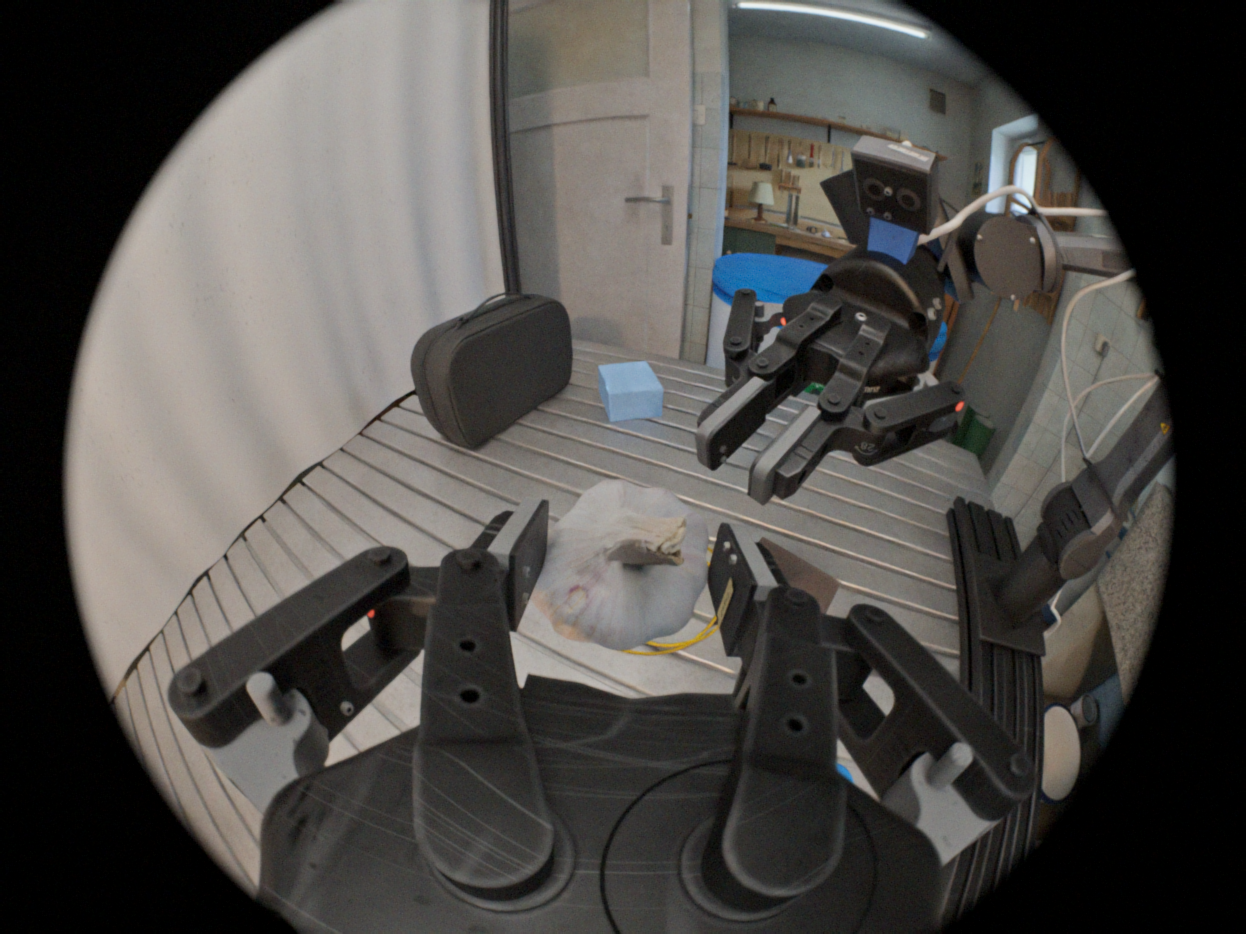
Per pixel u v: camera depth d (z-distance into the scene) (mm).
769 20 1162
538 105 898
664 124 839
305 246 390
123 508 213
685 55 649
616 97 816
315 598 54
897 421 122
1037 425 892
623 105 830
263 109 189
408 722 277
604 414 630
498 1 328
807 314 160
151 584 258
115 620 185
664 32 604
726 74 802
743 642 85
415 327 666
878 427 123
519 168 1100
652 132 869
